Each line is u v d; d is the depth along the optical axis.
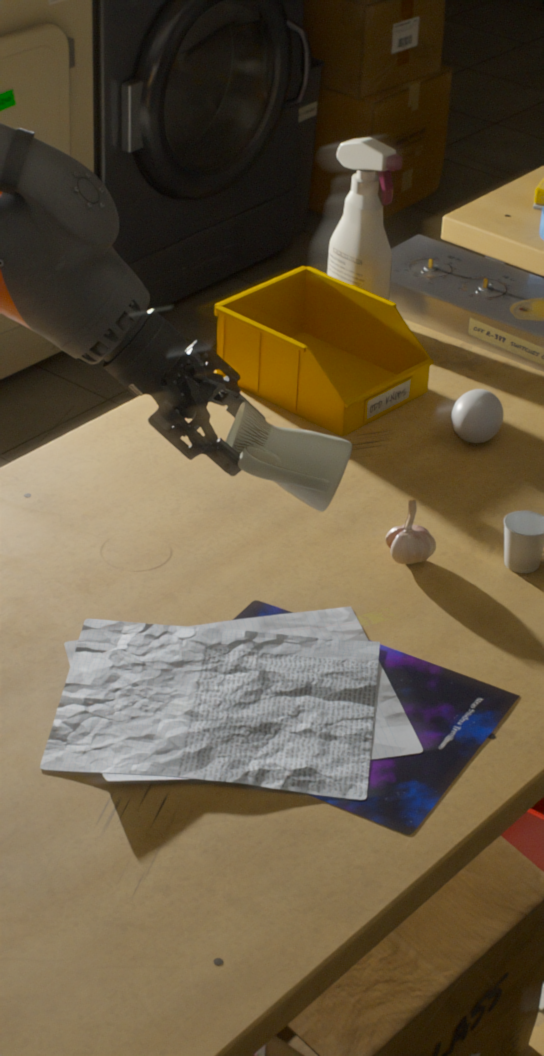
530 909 2.308
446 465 2.390
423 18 4.947
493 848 2.361
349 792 1.869
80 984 1.649
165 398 1.893
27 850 1.785
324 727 1.948
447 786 1.883
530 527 2.211
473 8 6.624
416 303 2.693
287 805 1.851
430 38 5.001
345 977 2.174
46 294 1.835
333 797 1.863
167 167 4.325
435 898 2.285
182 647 2.052
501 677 2.034
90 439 2.408
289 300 2.609
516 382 2.576
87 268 1.839
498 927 2.277
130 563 2.183
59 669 2.015
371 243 2.603
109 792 1.857
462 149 5.556
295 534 2.247
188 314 4.618
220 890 1.751
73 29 4.026
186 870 1.771
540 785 1.913
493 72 6.101
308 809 1.848
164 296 4.579
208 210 4.585
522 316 2.628
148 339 1.880
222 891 1.750
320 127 5.016
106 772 1.874
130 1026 1.612
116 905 1.730
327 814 1.843
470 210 2.942
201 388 1.931
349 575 2.181
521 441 2.447
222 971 1.668
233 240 4.710
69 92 4.046
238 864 1.781
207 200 4.568
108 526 2.245
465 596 2.155
